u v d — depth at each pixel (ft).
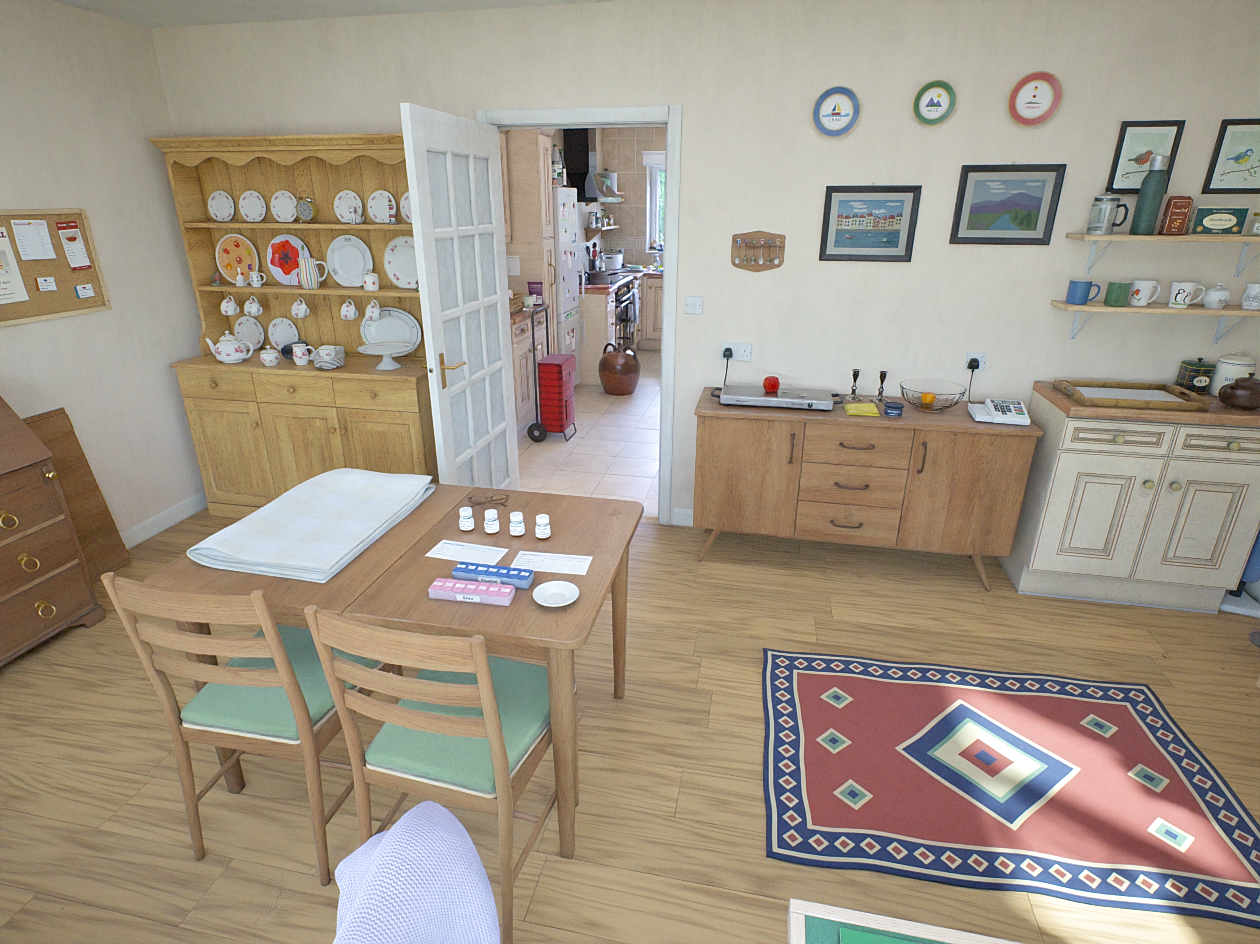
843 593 10.308
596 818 6.546
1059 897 5.792
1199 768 7.092
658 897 5.805
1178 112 8.869
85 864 6.086
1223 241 8.718
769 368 11.139
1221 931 5.541
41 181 9.795
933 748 7.365
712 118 10.021
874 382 10.872
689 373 11.446
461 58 10.445
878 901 5.774
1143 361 9.973
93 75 10.407
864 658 8.791
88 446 10.784
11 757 7.253
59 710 7.921
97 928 5.551
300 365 11.628
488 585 5.617
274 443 11.939
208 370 11.685
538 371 16.124
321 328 12.456
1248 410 8.852
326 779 6.983
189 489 12.762
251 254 12.154
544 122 10.493
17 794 6.802
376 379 11.018
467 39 10.332
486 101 10.590
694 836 6.362
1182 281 9.277
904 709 7.929
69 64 10.049
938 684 8.330
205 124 11.666
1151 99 8.880
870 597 10.205
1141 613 9.818
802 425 9.878
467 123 9.670
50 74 9.803
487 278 10.878
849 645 9.100
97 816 6.560
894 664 8.677
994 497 9.670
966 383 10.589
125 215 11.092
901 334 10.533
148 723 7.727
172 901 5.766
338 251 11.813
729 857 6.159
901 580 10.662
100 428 10.956
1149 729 7.619
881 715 7.836
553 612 5.425
